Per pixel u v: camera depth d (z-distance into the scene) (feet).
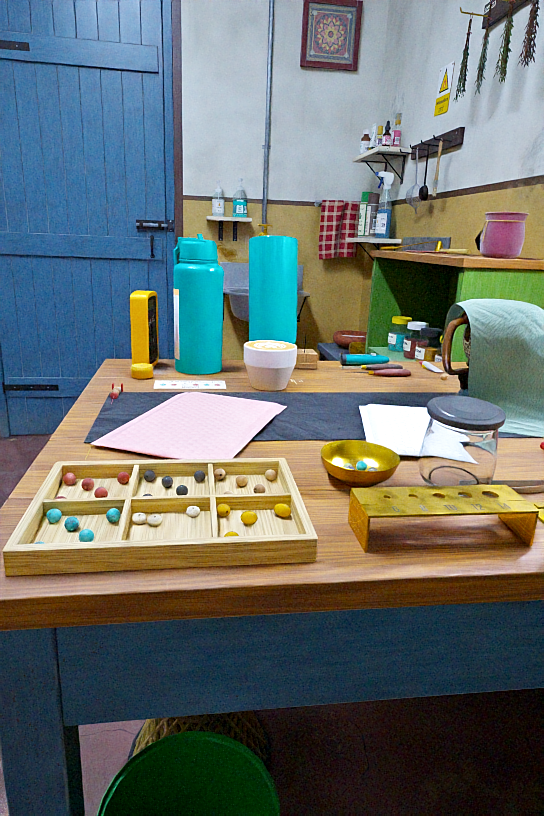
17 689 1.367
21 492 1.696
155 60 7.703
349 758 3.705
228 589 1.285
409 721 4.008
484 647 1.543
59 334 8.715
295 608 1.327
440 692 1.573
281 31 7.800
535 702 4.228
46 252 8.274
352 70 8.020
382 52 8.057
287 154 8.304
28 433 9.141
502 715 4.097
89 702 1.417
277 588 1.302
